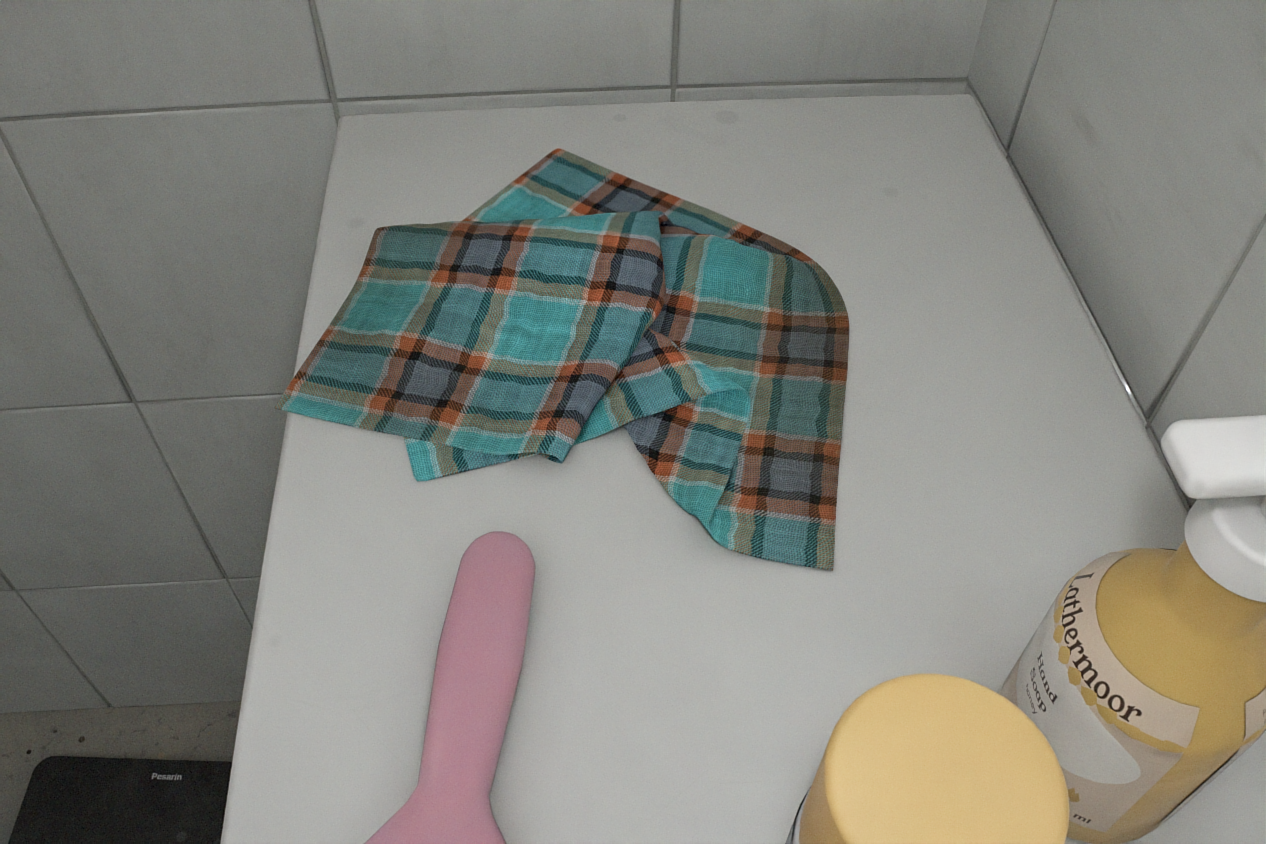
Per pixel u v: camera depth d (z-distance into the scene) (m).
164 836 1.058
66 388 0.781
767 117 0.579
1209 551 0.243
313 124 0.631
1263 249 0.378
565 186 0.534
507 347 0.455
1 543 0.921
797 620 0.377
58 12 0.561
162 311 0.733
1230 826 0.329
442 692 0.338
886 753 0.189
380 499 0.408
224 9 0.570
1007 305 0.485
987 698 0.196
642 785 0.337
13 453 0.832
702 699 0.356
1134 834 0.317
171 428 0.825
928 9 0.607
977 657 0.368
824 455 0.424
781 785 0.337
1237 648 0.261
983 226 0.521
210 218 0.676
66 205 0.658
